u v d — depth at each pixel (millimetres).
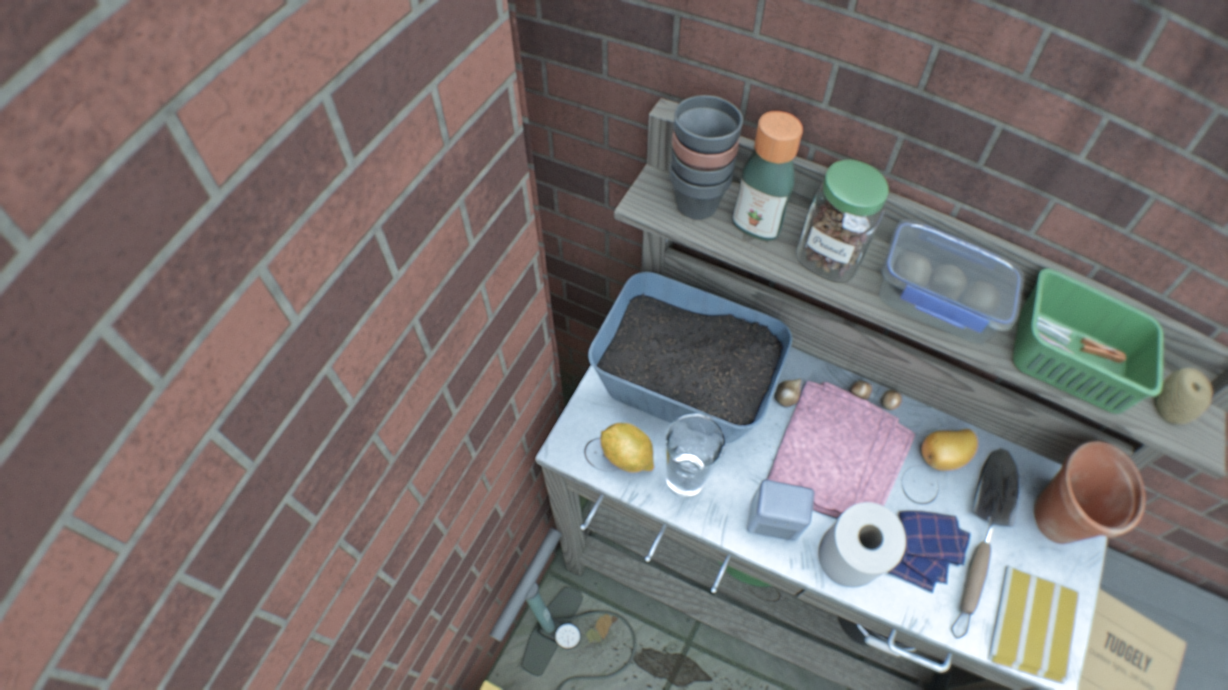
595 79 1057
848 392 1215
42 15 256
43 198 299
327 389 622
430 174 640
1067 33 637
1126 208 754
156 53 328
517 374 1075
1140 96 639
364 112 517
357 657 915
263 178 448
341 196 535
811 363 1248
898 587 1030
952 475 1125
